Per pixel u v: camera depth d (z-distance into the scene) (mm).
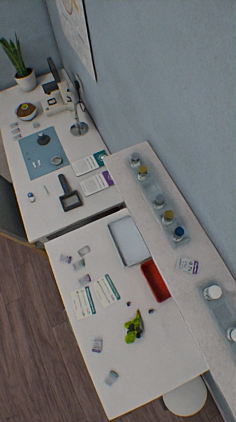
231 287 480
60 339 1592
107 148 1334
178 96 403
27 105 1381
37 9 1251
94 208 1174
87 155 1311
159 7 327
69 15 820
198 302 470
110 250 909
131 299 833
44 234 1123
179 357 751
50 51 1532
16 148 1350
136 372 736
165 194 574
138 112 624
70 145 1344
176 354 755
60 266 888
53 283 1755
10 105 1512
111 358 755
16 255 1850
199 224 540
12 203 1289
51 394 1443
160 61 404
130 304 813
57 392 1449
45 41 1455
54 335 1603
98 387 718
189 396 1118
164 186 584
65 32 1029
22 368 1510
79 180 1244
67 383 1473
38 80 1612
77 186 1229
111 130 1036
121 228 941
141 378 727
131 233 931
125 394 708
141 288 848
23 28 1315
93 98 1116
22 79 1445
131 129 749
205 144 390
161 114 498
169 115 466
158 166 609
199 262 504
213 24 251
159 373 732
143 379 726
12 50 1277
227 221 426
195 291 480
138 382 723
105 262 890
